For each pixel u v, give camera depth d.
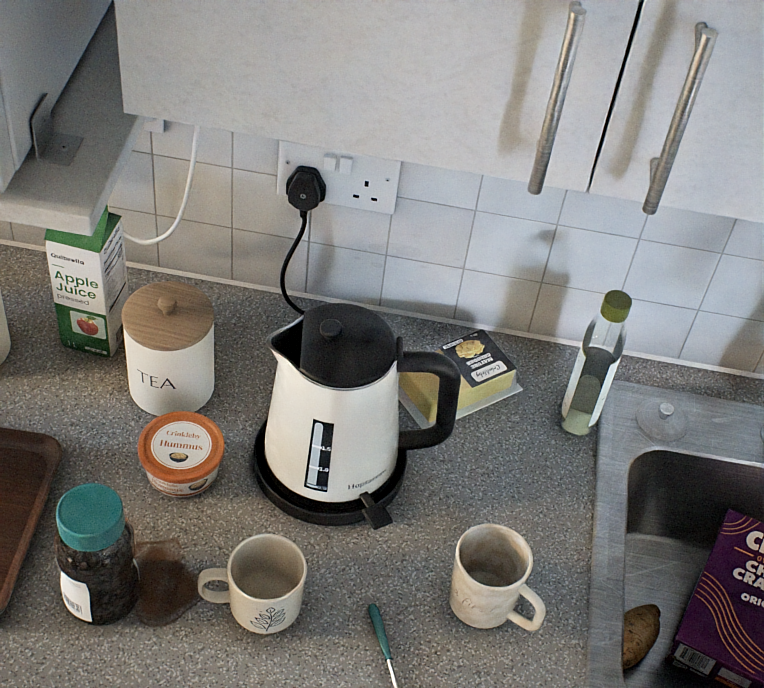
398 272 1.584
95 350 1.535
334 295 1.634
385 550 1.392
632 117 0.968
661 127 0.970
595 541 1.422
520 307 1.596
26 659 1.266
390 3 0.926
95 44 1.207
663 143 0.981
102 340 1.516
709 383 1.605
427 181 1.464
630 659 1.468
